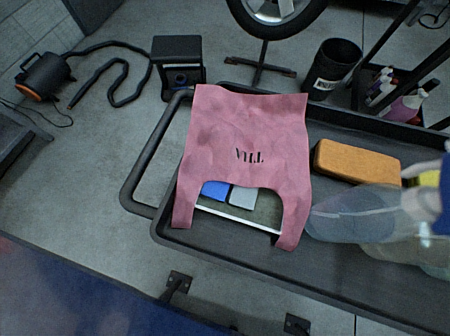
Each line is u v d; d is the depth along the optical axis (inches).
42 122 56.77
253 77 65.10
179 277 40.47
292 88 63.17
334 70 49.22
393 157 17.44
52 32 62.37
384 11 81.84
